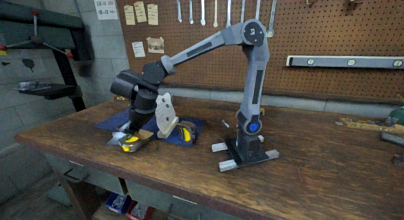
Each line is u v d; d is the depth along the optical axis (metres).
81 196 0.776
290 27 0.723
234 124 0.672
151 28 0.954
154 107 0.380
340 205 0.319
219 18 0.807
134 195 0.494
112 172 0.434
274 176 0.393
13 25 0.751
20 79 1.104
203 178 0.386
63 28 0.961
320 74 0.756
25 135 0.579
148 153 0.479
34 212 1.008
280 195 0.341
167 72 0.319
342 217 0.296
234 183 0.371
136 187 0.470
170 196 0.427
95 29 1.117
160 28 0.935
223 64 0.894
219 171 0.408
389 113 0.739
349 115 0.772
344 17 0.649
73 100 1.109
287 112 0.808
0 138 1.035
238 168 0.417
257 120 0.389
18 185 1.143
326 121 0.705
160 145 0.520
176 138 0.559
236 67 0.876
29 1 1.114
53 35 0.912
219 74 0.925
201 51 0.315
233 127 0.646
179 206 0.432
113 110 0.827
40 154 1.257
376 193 0.346
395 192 0.349
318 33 0.697
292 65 0.758
